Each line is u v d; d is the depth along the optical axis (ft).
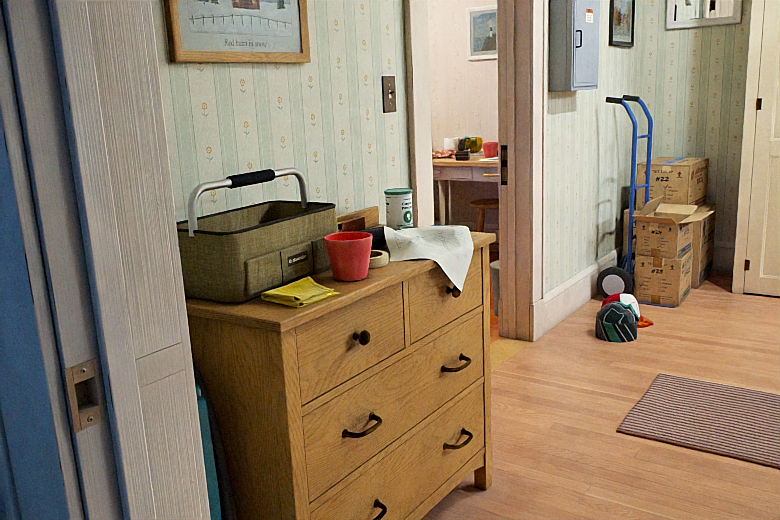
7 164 2.108
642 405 8.862
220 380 4.963
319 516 5.005
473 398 6.798
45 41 2.135
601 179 13.411
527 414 8.842
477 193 17.807
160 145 2.529
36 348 2.248
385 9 7.380
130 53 2.374
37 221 2.193
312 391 4.808
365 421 5.356
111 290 2.356
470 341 6.634
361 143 7.266
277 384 4.601
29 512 2.537
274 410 4.673
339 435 5.106
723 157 14.413
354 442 5.266
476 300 6.653
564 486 7.233
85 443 2.377
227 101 5.764
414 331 5.805
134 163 2.427
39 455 2.396
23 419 2.406
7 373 2.401
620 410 8.832
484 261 6.688
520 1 10.211
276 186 6.319
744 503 6.805
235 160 5.895
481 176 15.159
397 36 7.600
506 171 10.969
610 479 7.320
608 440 8.112
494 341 11.409
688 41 14.323
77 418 2.339
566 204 12.071
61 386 2.307
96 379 2.383
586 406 8.984
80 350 2.329
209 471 4.575
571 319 12.287
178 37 5.245
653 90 14.903
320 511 5.009
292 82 6.358
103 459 2.439
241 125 5.912
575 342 11.199
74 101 2.187
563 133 11.658
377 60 7.352
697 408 8.746
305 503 4.847
